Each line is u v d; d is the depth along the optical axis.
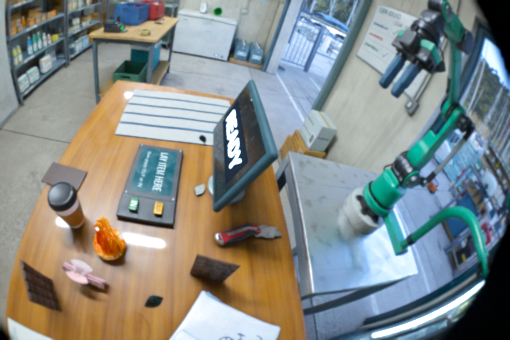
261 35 4.248
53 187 0.312
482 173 2.161
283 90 3.682
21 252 0.267
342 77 1.809
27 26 1.467
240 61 4.062
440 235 1.880
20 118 1.646
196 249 0.418
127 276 0.334
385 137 1.255
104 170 0.497
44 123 1.717
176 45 3.724
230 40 3.717
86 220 0.388
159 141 0.628
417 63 0.204
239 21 4.026
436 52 0.175
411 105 0.998
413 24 0.202
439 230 1.954
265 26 4.105
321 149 1.846
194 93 0.889
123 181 0.492
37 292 0.183
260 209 0.537
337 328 1.008
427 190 2.645
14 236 0.887
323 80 5.069
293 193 0.592
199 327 0.289
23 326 0.152
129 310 0.286
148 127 0.657
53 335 0.181
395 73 0.250
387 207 0.448
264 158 0.314
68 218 0.322
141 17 1.967
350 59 1.689
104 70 2.778
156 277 0.351
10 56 1.333
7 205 1.005
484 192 1.266
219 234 0.439
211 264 0.307
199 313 0.310
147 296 0.317
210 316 0.309
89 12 3.302
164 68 2.769
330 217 0.521
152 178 0.509
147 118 0.689
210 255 0.416
